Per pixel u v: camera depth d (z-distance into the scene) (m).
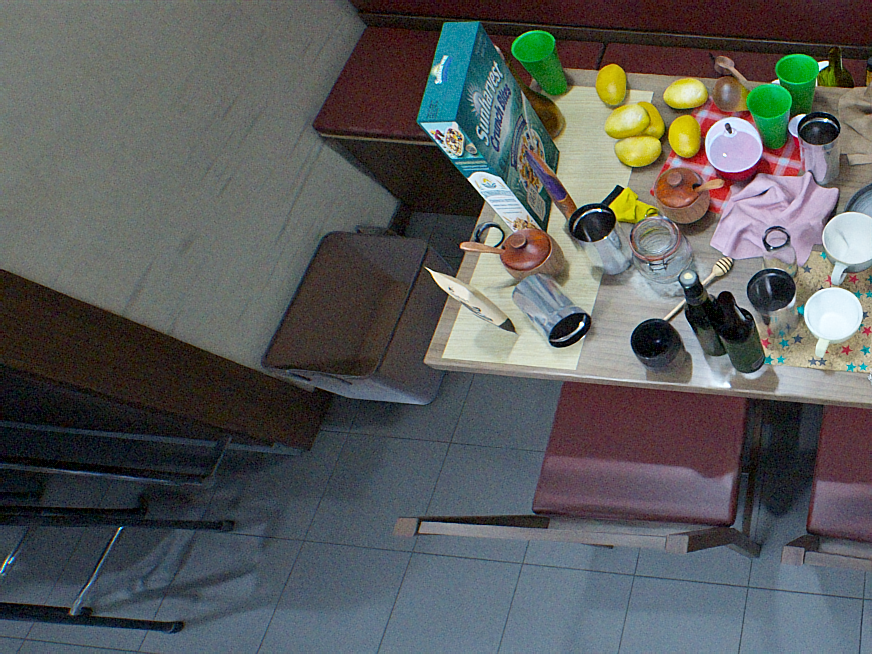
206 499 1.672
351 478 1.693
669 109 1.268
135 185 1.271
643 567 1.602
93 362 1.218
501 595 1.576
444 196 1.931
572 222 1.039
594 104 1.273
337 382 1.592
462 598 1.574
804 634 1.540
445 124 0.879
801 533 1.634
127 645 1.533
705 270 1.120
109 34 1.206
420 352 1.694
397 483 1.688
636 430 1.290
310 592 1.580
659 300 1.096
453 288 0.926
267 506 1.664
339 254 1.739
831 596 1.574
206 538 1.632
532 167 1.010
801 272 1.115
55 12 1.125
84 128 1.181
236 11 1.437
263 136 1.526
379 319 1.875
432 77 0.902
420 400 1.736
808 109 1.233
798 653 1.523
